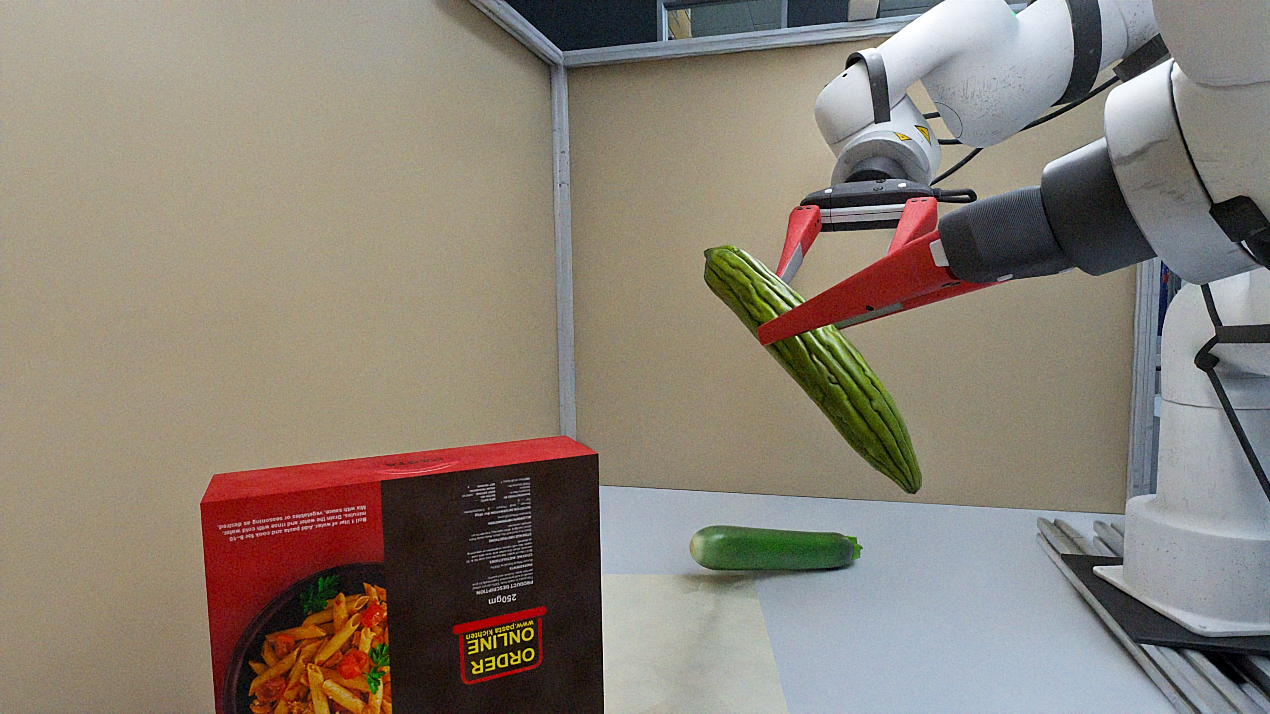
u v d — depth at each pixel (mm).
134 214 424
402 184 696
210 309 478
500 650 425
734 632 648
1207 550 569
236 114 498
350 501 383
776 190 1026
